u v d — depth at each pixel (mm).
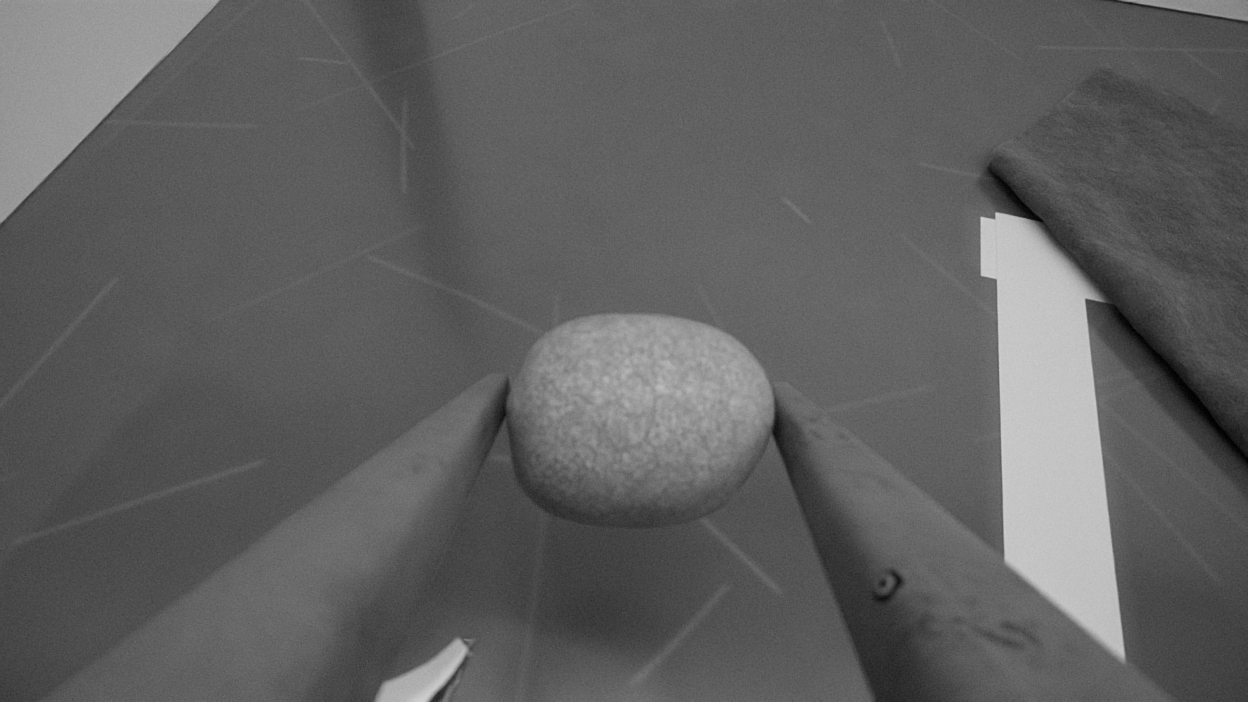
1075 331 280
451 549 224
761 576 224
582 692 204
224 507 228
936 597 74
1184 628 222
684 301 279
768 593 221
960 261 297
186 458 236
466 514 230
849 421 255
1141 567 231
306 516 88
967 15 390
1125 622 222
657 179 314
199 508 228
